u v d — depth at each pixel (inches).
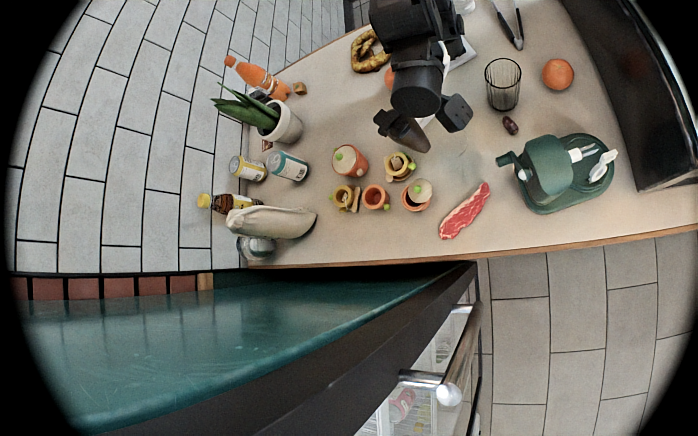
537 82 16.92
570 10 14.07
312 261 26.62
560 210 15.80
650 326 30.81
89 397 3.23
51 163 13.78
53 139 13.80
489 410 45.19
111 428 2.91
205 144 28.67
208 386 5.08
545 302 42.97
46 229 13.28
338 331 9.98
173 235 24.23
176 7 24.20
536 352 42.48
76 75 15.01
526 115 17.37
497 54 18.63
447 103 13.62
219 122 30.63
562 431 36.29
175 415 3.54
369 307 13.81
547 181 11.42
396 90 10.94
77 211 15.93
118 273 18.58
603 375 34.54
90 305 12.74
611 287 36.51
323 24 57.69
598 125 14.46
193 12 26.58
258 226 21.27
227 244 30.11
